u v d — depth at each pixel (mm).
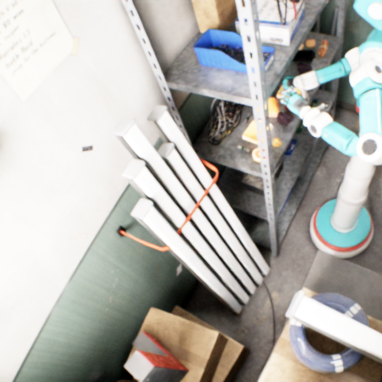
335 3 1705
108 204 1138
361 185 1506
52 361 1174
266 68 986
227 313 2104
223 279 1692
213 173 1772
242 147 1383
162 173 1071
